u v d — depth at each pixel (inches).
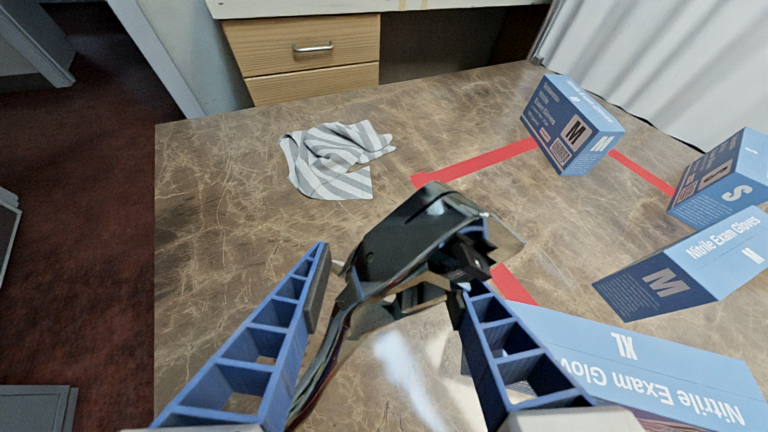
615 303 14.38
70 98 66.42
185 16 36.62
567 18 32.78
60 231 43.65
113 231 44.57
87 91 68.99
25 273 38.95
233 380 2.26
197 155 19.14
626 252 17.31
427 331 12.96
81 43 85.13
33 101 64.26
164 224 15.30
